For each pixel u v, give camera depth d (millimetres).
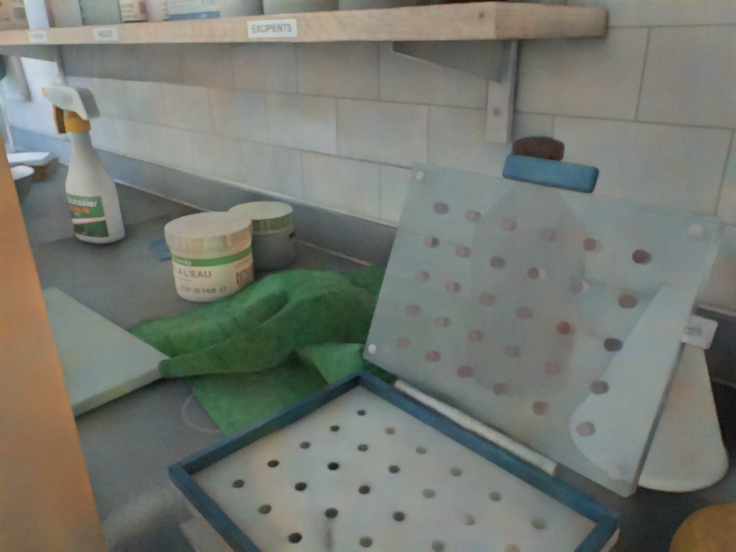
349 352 468
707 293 496
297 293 586
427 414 373
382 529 297
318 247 830
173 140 1053
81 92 791
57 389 257
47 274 754
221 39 565
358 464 343
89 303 669
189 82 961
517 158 354
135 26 672
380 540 291
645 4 466
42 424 257
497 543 288
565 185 331
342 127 743
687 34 451
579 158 540
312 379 505
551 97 541
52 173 1304
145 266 776
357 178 751
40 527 270
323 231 815
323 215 805
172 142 1058
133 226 944
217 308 640
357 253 779
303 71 764
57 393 258
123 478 400
